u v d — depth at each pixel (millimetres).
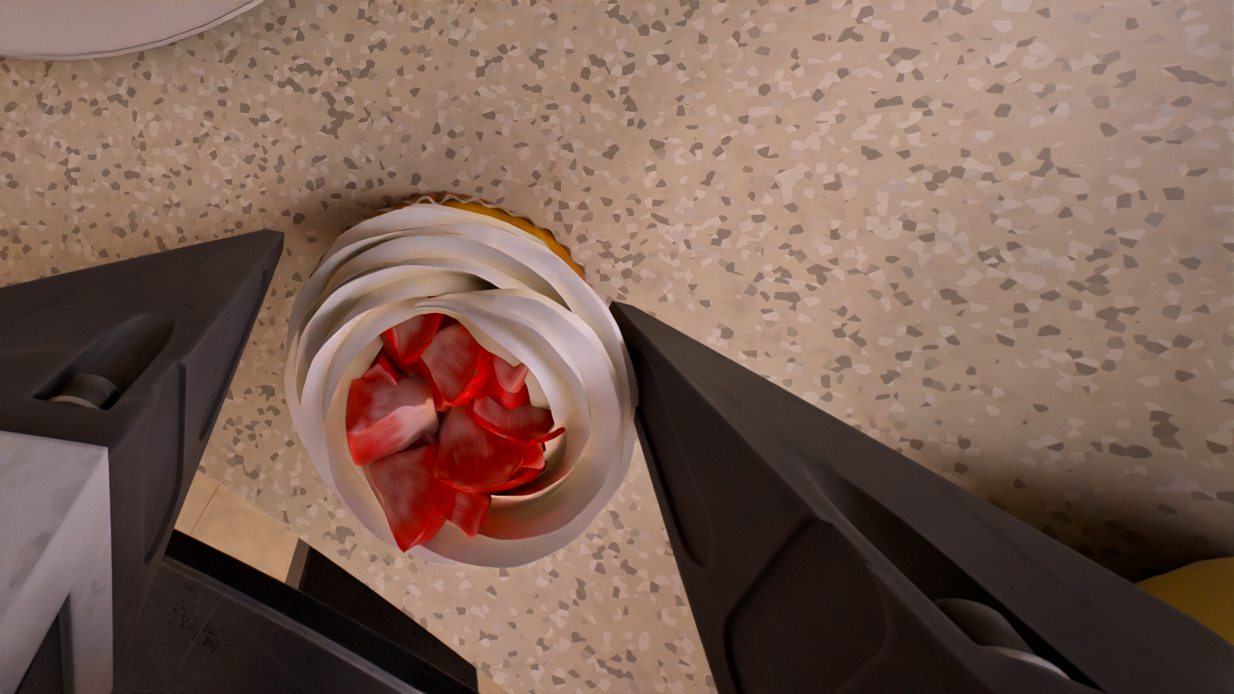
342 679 192
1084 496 123
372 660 193
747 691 68
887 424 126
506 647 144
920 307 122
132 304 73
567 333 83
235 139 138
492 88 128
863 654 56
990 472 125
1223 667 57
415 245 95
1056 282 119
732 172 123
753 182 123
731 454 72
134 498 56
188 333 68
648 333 97
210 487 1206
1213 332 117
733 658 70
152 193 143
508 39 126
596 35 124
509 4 125
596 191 128
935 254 120
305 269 140
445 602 145
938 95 117
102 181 145
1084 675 51
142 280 80
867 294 123
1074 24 113
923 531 62
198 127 139
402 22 129
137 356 66
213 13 115
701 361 90
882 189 120
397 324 96
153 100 140
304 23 132
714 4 120
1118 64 113
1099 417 121
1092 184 116
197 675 200
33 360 58
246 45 135
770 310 126
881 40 117
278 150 137
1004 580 59
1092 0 112
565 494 90
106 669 61
